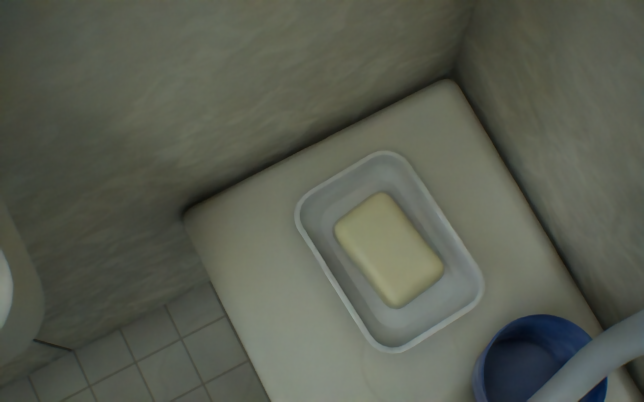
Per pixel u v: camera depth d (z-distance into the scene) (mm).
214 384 933
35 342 830
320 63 544
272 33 473
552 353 625
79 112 447
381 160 648
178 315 949
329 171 666
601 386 551
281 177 666
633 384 632
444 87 678
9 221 323
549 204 631
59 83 411
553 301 642
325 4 472
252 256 655
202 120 536
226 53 468
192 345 942
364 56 570
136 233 675
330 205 651
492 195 659
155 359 940
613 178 510
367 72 600
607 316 630
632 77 434
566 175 575
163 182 602
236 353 939
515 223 654
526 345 632
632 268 547
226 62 478
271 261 654
